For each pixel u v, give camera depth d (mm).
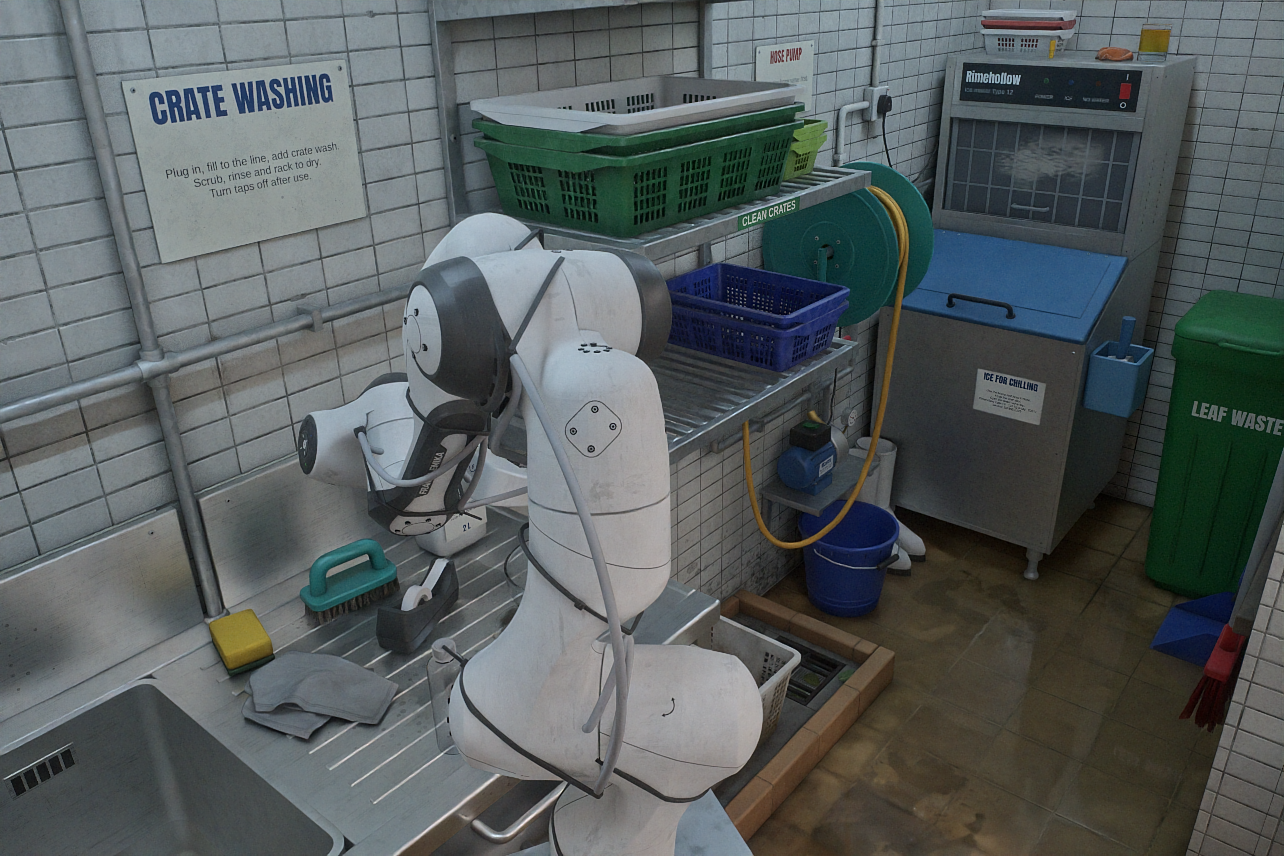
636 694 769
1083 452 2977
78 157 1242
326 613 1514
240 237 1433
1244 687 1655
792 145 1889
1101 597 2985
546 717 760
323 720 1314
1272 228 2947
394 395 1093
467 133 1713
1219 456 2739
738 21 2226
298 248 1516
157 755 1439
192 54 1319
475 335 714
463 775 1221
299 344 1560
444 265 736
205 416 1466
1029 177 2963
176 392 1422
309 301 1555
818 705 2504
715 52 2190
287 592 1594
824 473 2793
